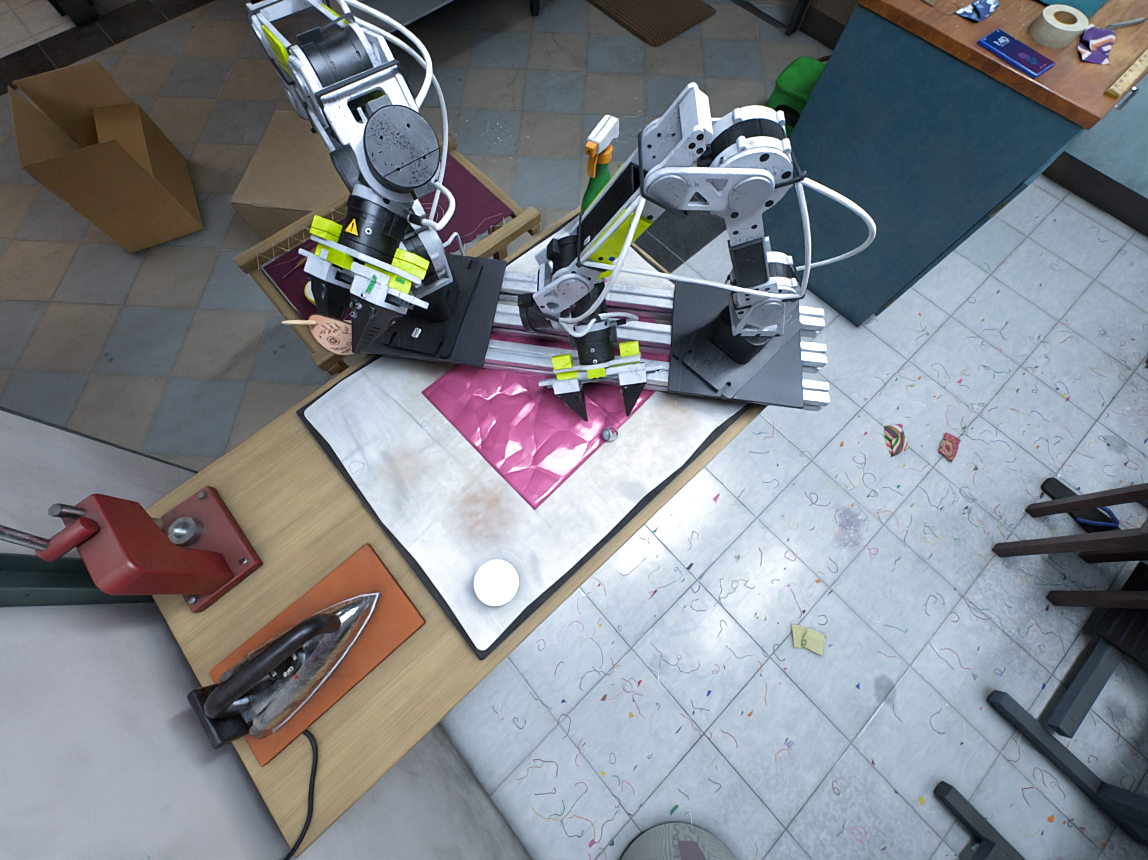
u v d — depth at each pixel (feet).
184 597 2.267
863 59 4.102
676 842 3.693
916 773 4.257
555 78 7.591
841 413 5.511
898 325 5.939
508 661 4.580
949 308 6.030
